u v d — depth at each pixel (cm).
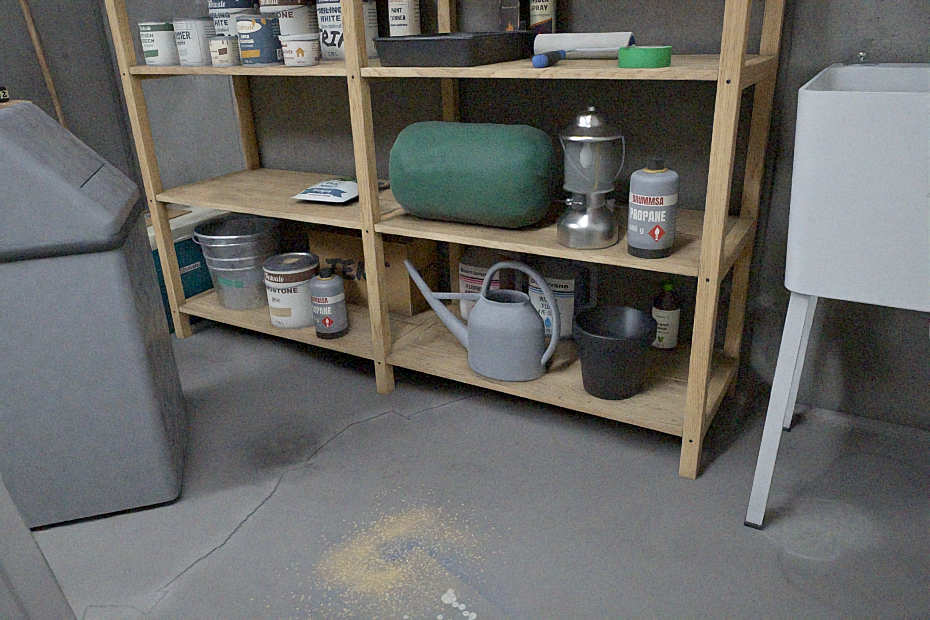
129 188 154.6
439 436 179.3
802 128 111.9
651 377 179.3
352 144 232.6
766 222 175.9
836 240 115.3
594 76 138.9
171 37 202.5
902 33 148.8
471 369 186.8
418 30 198.5
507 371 178.5
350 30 162.9
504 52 166.1
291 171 248.1
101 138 279.6
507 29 185.9
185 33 193.2
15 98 249.8
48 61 257.4
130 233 145.4
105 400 143.9
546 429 180.6
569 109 191.2
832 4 153.2
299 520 151.0
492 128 165.5
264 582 134.6
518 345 175.4
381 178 231.5
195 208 261.9
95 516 154.6
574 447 172.7
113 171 155.3
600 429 179.7
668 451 169.8
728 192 134.7
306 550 142.3
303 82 233.8
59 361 138.5
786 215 173.0
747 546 139.1
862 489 154.1
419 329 212.1
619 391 167.8
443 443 176.3
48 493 147.7
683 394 170.9
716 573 132.7
